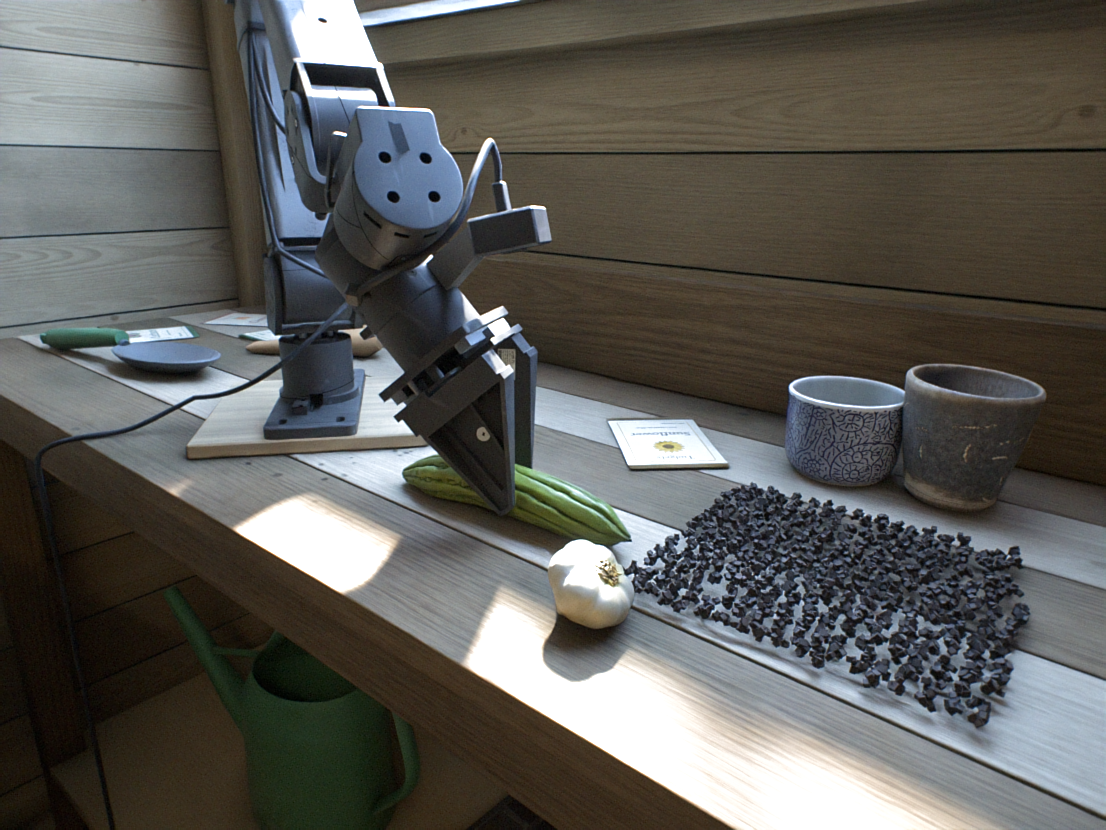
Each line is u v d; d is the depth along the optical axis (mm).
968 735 333
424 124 424
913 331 655
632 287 830
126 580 1300
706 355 791
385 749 1014
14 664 1198
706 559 460
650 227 879
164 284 1243
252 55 611
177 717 1245
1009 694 359
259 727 968
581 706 346
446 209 417
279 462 623
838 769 313
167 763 1151
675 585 425
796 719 340
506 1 852
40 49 1058
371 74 534
